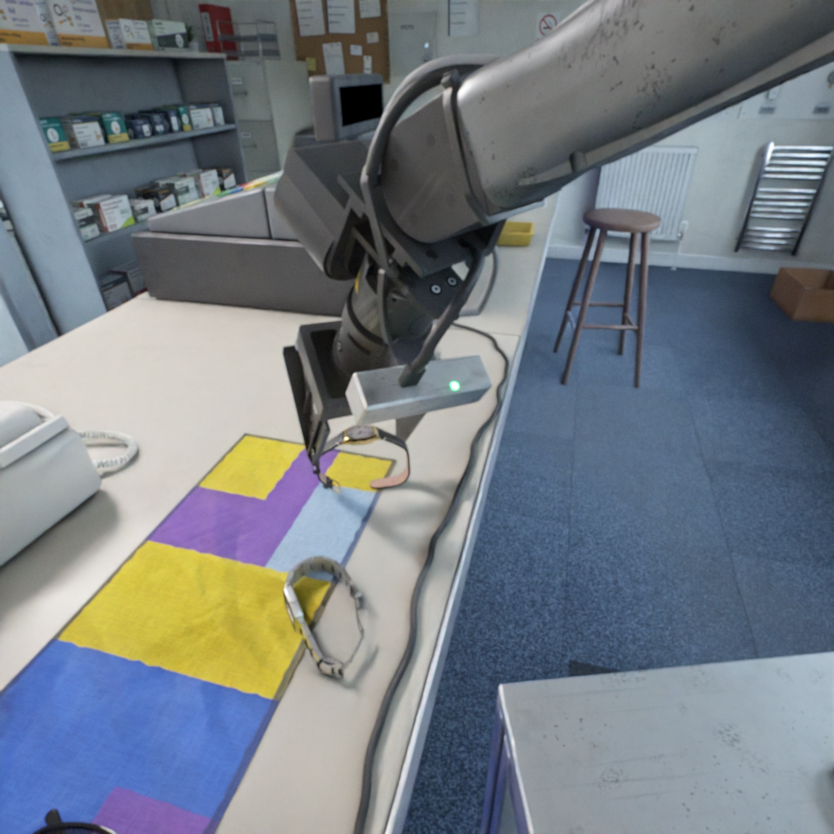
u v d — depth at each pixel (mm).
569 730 332
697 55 164
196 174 2587
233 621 377
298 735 313
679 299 3446
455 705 1274
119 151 2413
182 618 379
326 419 382
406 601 391
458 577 409
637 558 1647
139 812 281
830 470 1993
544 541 1710
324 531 449
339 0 3628
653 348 2855
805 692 351
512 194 229
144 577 410
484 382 341
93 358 723
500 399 614
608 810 296
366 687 337
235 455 537
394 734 313
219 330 795
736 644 1400
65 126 1911
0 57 1655
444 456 535
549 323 3136
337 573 404
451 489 494
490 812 439
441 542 439
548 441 2161
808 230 3667
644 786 306
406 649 354
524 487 1929
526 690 353
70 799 286
